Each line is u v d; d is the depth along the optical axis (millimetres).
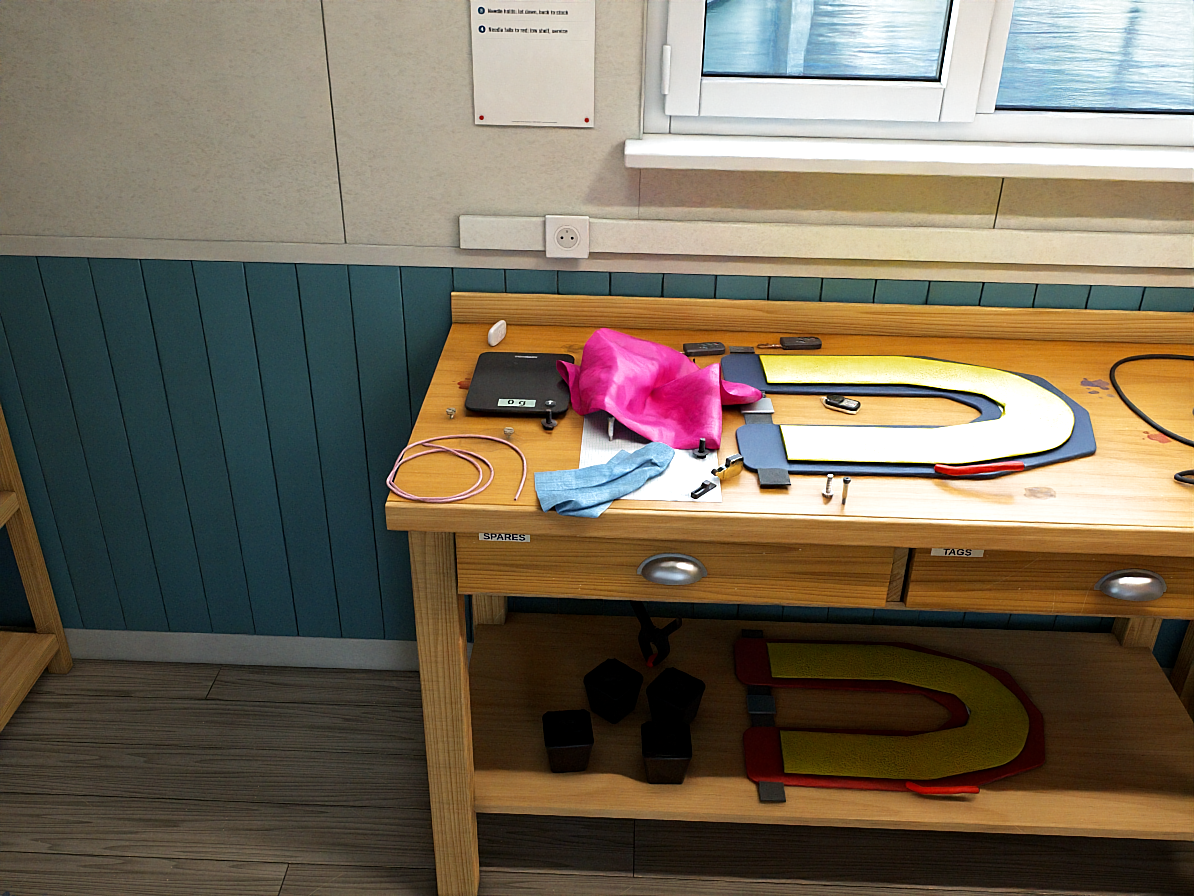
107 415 2338
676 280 2145
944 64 1980
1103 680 2327
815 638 2430
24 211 2129
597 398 1781
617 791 2047
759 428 1807
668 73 1972
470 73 1973
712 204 2073
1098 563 1643
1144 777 2096
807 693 2280
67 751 2411
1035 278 2114
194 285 2188
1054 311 2112
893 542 1610
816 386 1940
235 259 2156
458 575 1697
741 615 2532
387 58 1966
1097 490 1673
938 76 1998
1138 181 2023
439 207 2095
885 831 2257
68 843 2201
